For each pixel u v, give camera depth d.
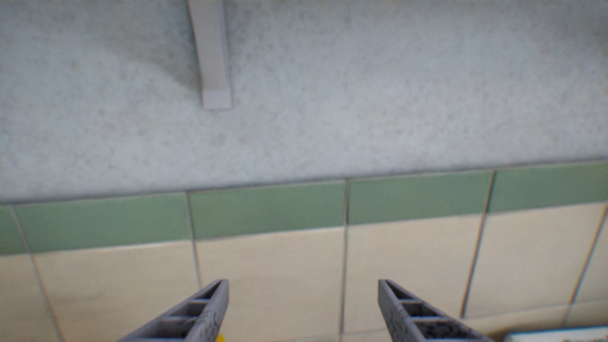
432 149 0.393
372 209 0.403
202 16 0.275
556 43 0.362
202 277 0.410
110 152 0.350
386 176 0.396
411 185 0.397
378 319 0.471
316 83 0.349
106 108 0.333
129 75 0.325
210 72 0.319
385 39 0.340
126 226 0.374
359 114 0.366
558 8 0.349
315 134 0.369
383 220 0.410
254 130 0.359
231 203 0.378
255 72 0.338
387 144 0.383
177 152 0.359
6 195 0.354
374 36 0.338
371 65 0.348
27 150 0.339
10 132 0.331
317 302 0.447
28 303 0.396
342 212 0.399
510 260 0.459
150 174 0.364
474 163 0.406
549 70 0.373
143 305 0.416
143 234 0.380
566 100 0.389
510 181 0.411
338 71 0.347
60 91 0.323
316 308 0.450
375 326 0.476
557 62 0.371
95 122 0.337
